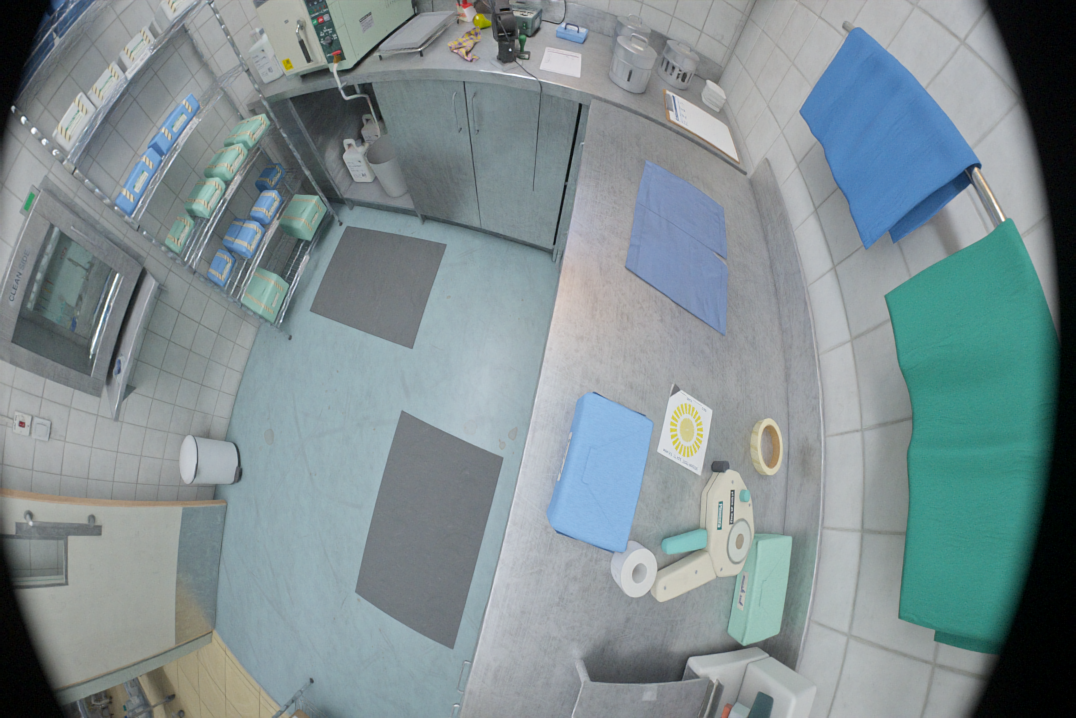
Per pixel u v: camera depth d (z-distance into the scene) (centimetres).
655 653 27.9
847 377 26.3
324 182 138.0
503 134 90.5
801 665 16.9
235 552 90.9
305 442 116.9
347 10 56.4
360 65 74.7
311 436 118.2
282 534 100.3
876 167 15.3
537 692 26.5
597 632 29.6
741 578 29.2
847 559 17.4
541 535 34.1
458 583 102.7
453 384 130.3
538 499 35.5
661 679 26.3
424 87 78.6
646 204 52.0
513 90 74.4
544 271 150.2
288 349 131.7
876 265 20.5
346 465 115.6
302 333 135.1
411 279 146.2
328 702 72.9
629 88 67.3
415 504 112.4
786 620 23.5
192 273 60.9
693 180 56.7
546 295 145.8
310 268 148.7
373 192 150.9
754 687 17.9
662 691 21.6
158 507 49.2
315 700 71.6
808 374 35.3
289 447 115.1
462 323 139.7
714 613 29.2
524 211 123.4
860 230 20.3
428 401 127.4
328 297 141.9
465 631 95.9
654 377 41.1
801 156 39.2
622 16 69.3
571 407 39.5
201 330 88.5
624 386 40.6
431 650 91.6
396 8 77.1
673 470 36.8
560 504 30.3
